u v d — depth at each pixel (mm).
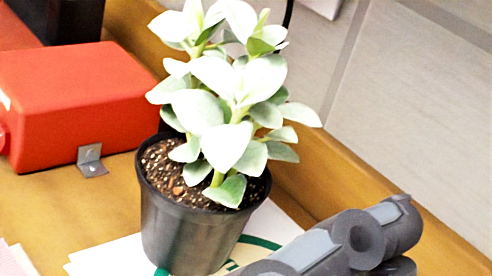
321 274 164
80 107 536
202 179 449
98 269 468
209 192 411
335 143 561
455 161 484
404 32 500
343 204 557
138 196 555
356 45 540
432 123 495
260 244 539
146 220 464
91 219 514
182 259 463
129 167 588
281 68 394
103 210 527
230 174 446
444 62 476
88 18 692
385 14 511
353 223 174
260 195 462
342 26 549
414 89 502
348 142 567
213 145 367
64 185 542
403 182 527
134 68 610
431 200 508
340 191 557
